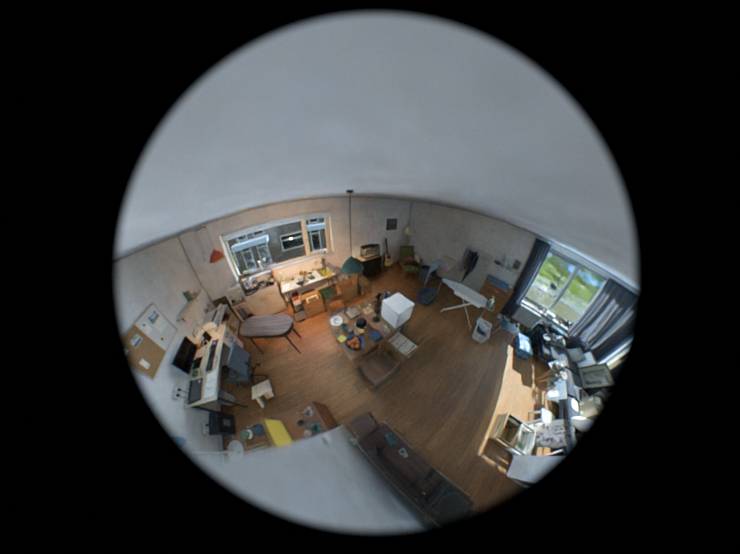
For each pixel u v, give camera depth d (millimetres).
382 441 677
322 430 640
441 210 3825
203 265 1328
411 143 190
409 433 942
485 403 1070
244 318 2359
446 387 1520
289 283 2743
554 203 148
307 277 3016
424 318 2985
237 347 1058
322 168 382
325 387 1536
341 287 3491
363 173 521
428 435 874
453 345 2262
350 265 1771
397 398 1456
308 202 2555
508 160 121
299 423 603
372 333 1712
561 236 468
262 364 1568
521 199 291
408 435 916
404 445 622
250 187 365
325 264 3403
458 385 1503
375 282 4268
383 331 1857
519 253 2228
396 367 1382
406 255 5090
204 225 1028
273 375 1468
